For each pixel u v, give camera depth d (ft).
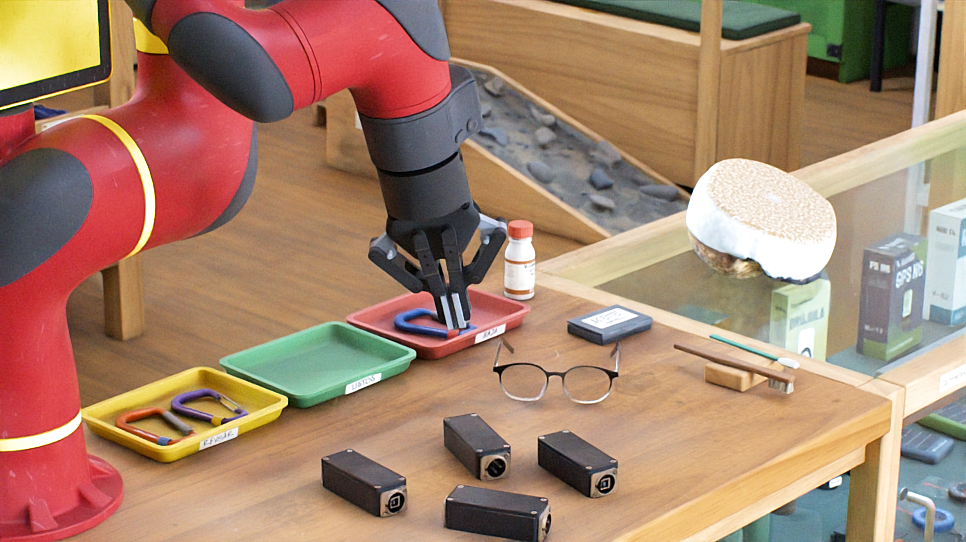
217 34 5.831
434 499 7.178
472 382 8.095
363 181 20.418
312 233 19.027
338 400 7.928
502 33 20.916
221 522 7.007
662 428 7.725
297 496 7.188
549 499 7.186
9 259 6.498
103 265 6.686
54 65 6.758
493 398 7.959
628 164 19.945
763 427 7.742
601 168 19.748
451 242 6.396
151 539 6.891
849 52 23.758
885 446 8.104
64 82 6.804
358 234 19.014
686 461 7.471
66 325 6.924
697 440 7.633
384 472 7.124
